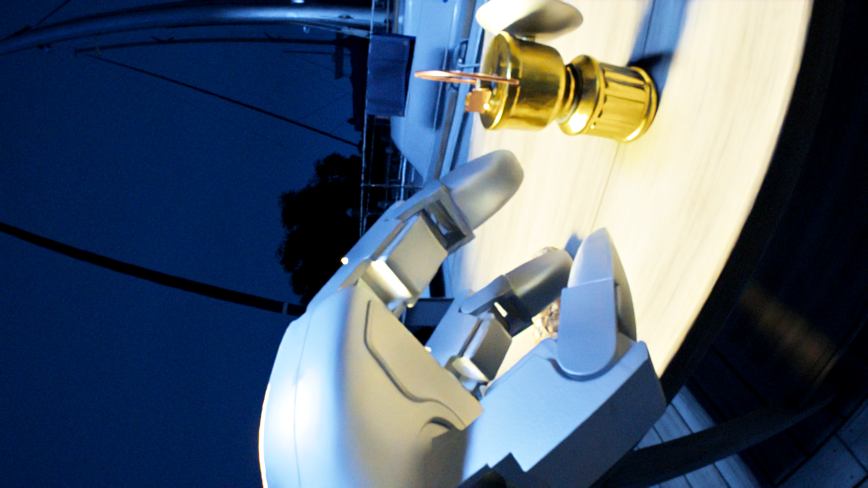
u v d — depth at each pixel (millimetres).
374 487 58
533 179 422
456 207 129
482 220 132
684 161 195
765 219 155
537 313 154
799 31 109
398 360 90
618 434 66
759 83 138
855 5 325
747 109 147
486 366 138
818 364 442
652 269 222
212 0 7269
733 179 159
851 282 397
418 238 121
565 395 66
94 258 4078
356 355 79
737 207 157
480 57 2018
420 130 2932
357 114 9203
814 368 449
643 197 233
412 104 2774
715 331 195
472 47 1979
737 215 157
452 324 153
